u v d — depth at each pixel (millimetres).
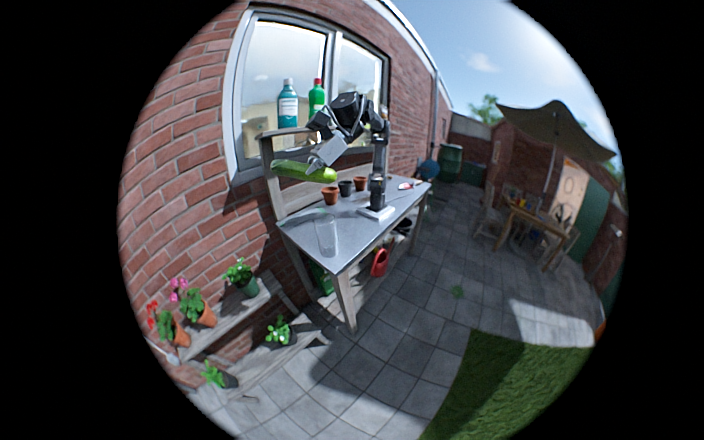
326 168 333
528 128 1247
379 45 680
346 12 278
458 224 2340
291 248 790
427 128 2307
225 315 376
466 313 1014
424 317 1044
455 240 1959
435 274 1454
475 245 1849
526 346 461
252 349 603
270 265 728
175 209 202
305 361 670
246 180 518
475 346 717
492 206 2842
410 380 589
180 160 176
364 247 542
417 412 346
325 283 934
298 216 704
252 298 516
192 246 299
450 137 4881
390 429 238
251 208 556
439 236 2039
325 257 487
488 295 1130
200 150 250
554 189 1384
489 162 4042
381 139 621
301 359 676
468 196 3635
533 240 1865
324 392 483
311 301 1141
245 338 563
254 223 589
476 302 1093
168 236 173
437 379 559
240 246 540
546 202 1618
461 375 535
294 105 457
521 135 1538
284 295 641
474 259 1611
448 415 259
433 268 1529
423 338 879
